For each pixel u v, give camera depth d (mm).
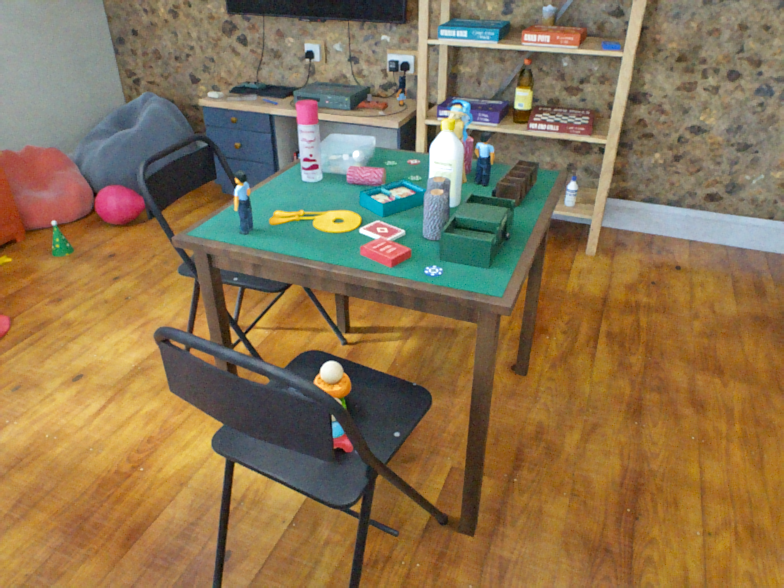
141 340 2305
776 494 1684
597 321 2418
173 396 2032
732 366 2172
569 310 2486
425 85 2800
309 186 1670
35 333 2344
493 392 2050
